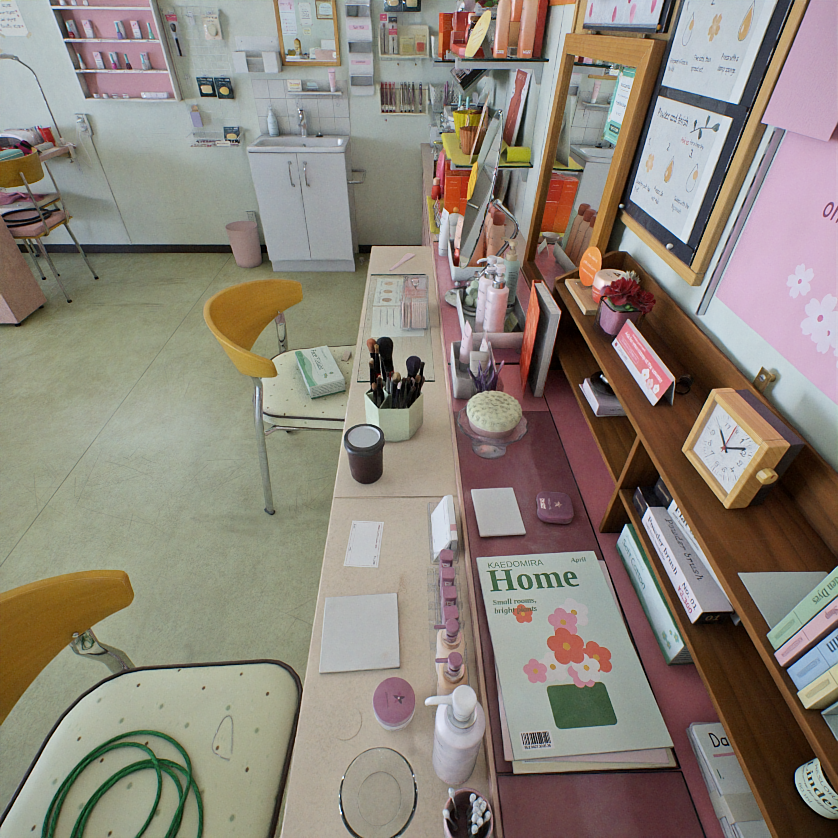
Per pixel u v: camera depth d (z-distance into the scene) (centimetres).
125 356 254.6
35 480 186.2
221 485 185.0
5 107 304.5
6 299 266.5
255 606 147.1
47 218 286.9
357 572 74.6
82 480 186.4
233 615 144.9
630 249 97.7
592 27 110.8
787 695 39.0
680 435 62.9
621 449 76.8
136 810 73.8
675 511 61.6
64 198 340.3
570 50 117.0
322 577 73.9
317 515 174.3
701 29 70.3
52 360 251.0
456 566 75.6
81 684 129.5
